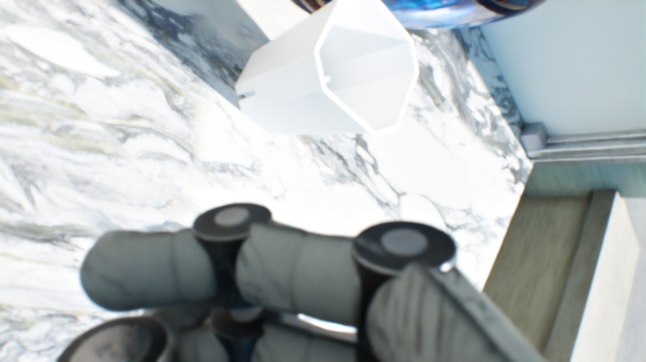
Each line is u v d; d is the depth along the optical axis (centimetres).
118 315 34.0
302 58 31.0
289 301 6.1
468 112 68.3
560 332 85.2
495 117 74.0
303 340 6.9
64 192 31.7
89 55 32.9
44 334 30.6
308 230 6.8
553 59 68.2
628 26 58.2
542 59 69.3
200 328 7.3
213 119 39.7
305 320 7.6
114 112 34.1
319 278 5.8
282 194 44.7
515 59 72.0
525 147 80.7
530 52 69.5
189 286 6.4
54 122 31.3
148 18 35.9
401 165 57.2
